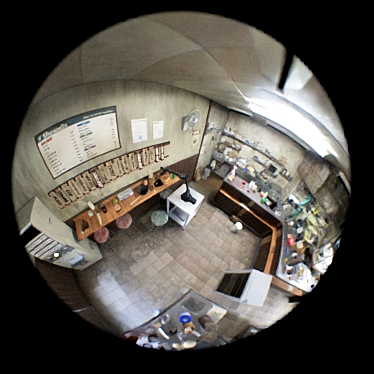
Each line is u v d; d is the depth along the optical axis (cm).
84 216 89.6
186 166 242.0
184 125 149.0
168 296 88.3
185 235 184.6
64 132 38.6
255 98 56.4
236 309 55.9
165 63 32.1
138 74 46.6
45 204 37.0
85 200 87.2
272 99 37.9
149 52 18.7
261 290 43.7
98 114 57.0
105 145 80.6
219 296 87.1
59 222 52.7
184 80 66.0
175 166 206.0
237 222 188.0
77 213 80.5
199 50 17.0
